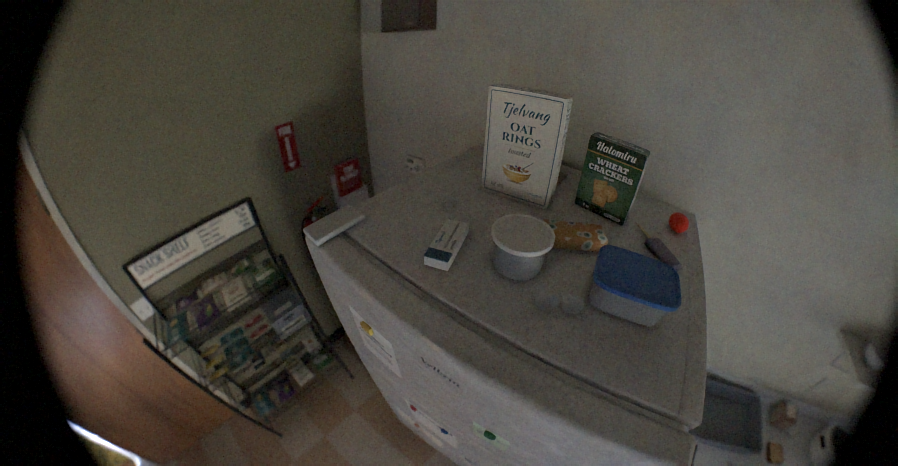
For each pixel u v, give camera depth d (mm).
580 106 848
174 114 691
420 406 676
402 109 1358
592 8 668
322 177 1475
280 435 1193
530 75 904
